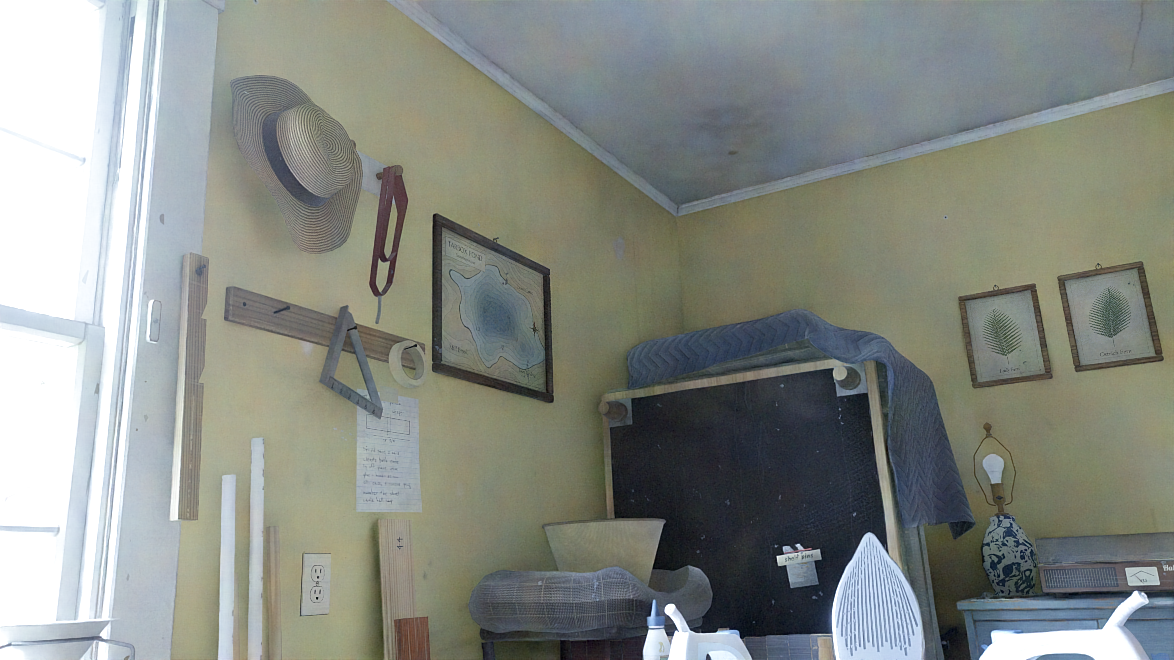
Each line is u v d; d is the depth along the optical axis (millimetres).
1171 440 2728
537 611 1903
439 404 2205
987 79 2891
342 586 1843
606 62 2696
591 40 2584
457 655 2110
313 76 2019
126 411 1489
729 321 3518
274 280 1822
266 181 1717
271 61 1917
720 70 2766
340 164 1815
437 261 2265
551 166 2891
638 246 3364
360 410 1968
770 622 2389
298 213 1799
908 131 3206
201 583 1570
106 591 1418
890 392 2287
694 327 3588
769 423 2504
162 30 1672
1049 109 3075
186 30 1716
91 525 1439
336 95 2074
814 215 3435
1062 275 2952
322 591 1788
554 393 2675
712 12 2482
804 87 2885
